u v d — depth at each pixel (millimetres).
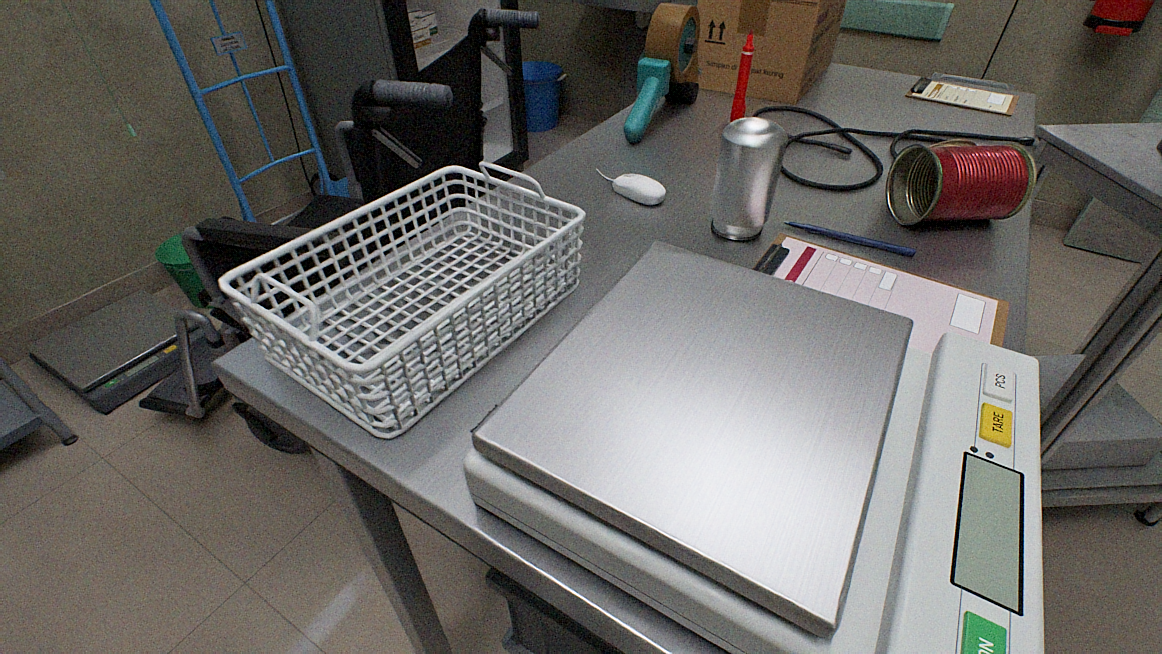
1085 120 2072
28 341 1697
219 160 1989
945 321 523
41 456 1430
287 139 2173
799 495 296
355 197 1492
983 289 567
